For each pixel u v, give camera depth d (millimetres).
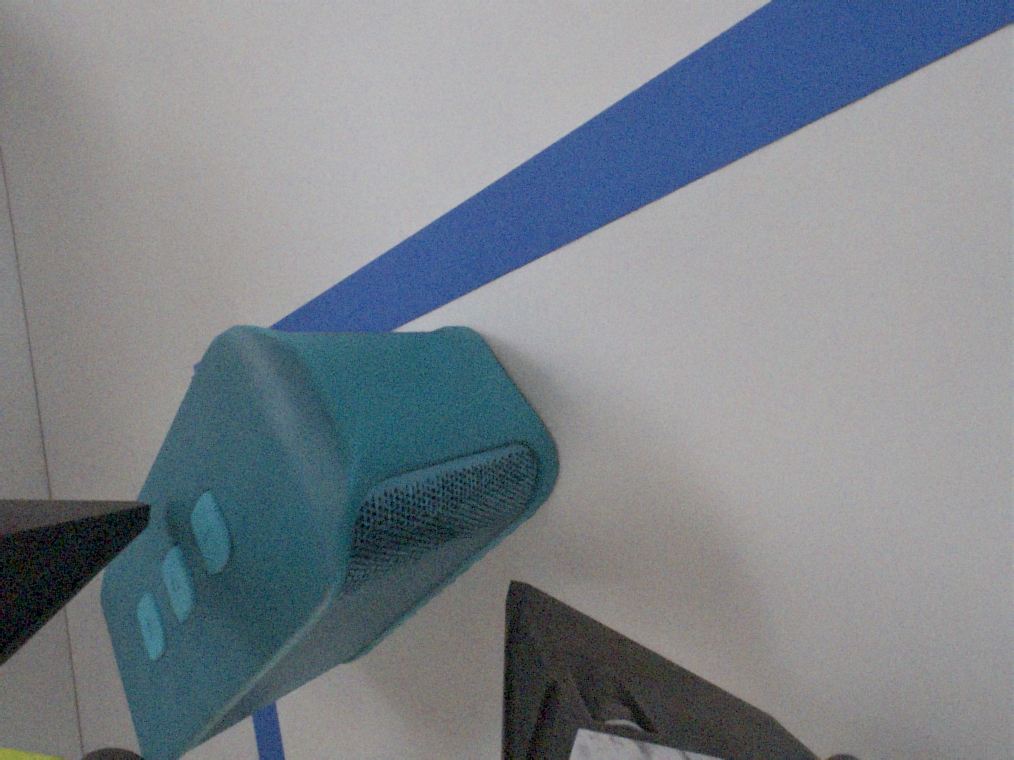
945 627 83
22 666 385
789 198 93
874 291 86
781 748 64
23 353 431
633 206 110
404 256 154
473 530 109
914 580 85
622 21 110
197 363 244
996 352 78
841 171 88
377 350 103
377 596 107
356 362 97
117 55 282
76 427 368
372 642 161
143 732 134
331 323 178
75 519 94
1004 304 77
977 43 77
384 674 171
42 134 377
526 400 124
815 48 89
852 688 91
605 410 117
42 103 372
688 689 76
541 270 125
